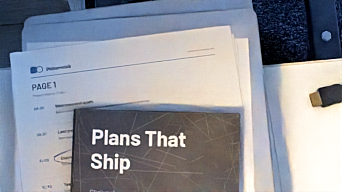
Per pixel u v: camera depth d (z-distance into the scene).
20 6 1.122
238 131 0.743
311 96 0.824
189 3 0.811
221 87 0.768
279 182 0.774
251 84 0.774
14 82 0.765
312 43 1.450
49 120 0.757
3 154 0.794
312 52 1.451
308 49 1.523
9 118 0.802
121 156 0.735
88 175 0.731
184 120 0.744
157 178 0.732
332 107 0.830
